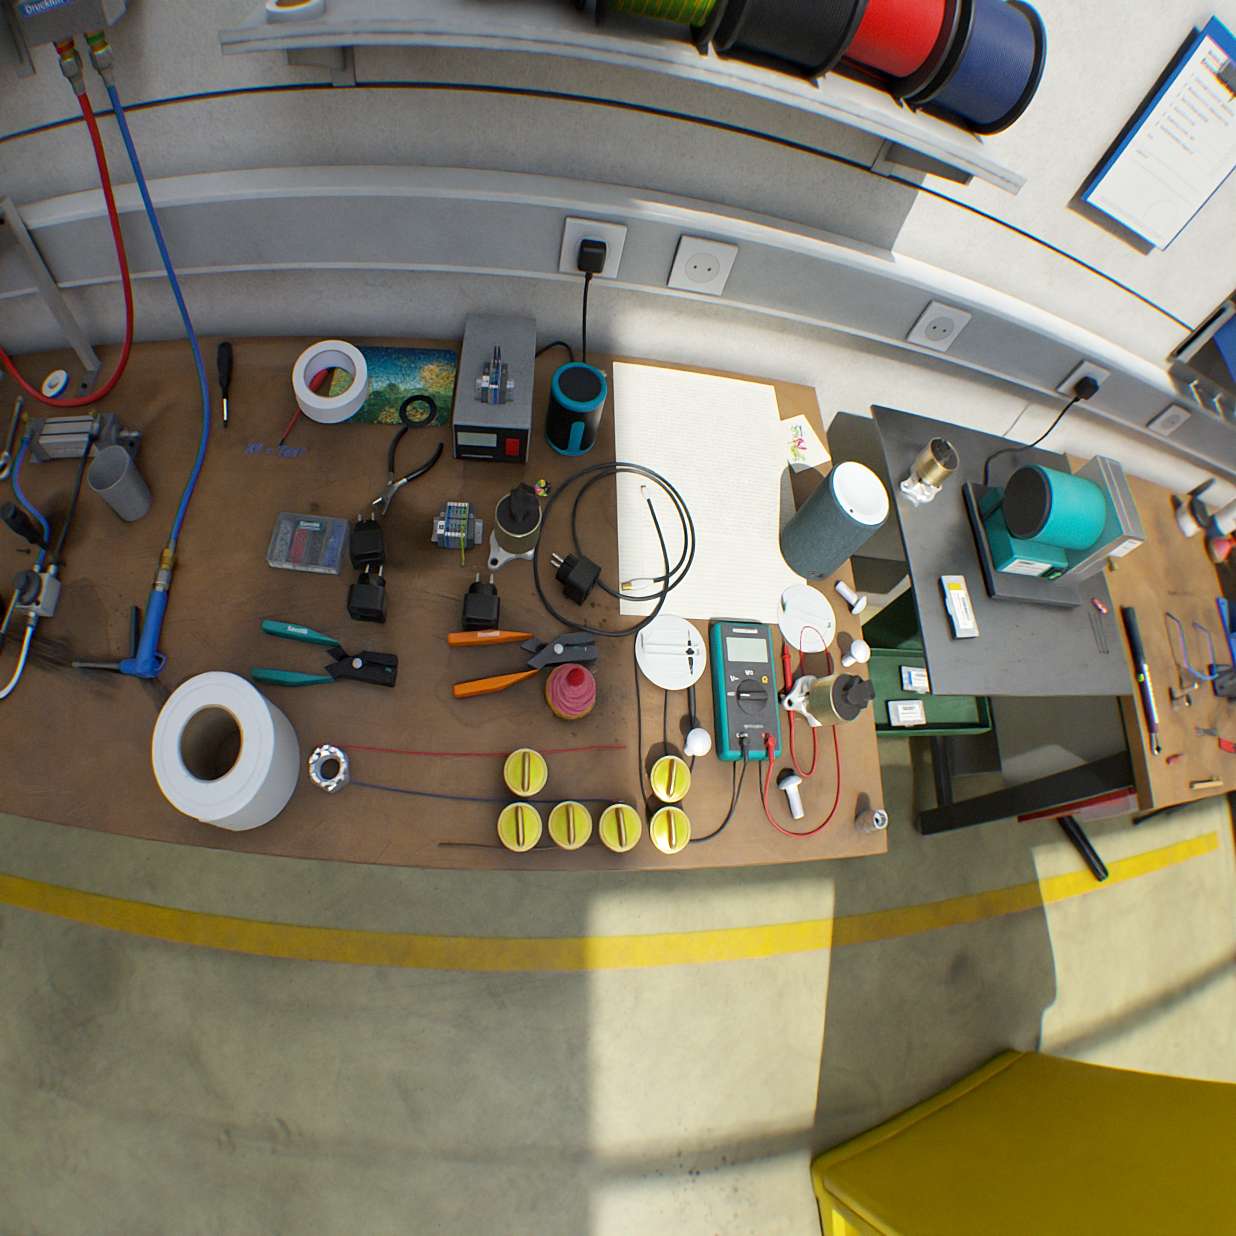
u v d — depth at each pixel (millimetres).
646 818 772
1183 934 1820
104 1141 1087
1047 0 441
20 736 643
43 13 339
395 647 788
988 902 1740
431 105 632
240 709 624
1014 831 1840
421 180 696
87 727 671
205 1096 1207
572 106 648
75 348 784
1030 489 829
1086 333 892
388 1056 1345
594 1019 1465
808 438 1030
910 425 1027
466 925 1494
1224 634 1139
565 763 778
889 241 807
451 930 1483
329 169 683
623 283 847
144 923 1320
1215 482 1255
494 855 725
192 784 587
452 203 714
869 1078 1503
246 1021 1301
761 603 902
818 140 675
